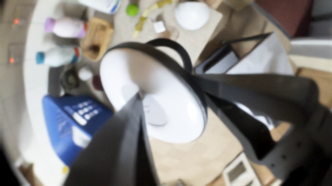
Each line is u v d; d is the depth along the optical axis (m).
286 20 1.304
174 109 0.069
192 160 1.664
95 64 0.463
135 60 0.061
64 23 0.269
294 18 1.295
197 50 0.468
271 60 0.494
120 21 0.435
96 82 0.424
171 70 0.060
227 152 1.656
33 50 0.201
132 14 0.396
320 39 0.811
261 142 0.054
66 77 0.396
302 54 1.111
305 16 1.282
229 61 1.072
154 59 0.060
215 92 0.066
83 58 0.455
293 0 1.237
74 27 0.325
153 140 1.569
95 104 0.459
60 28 0.260
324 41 0.743
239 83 0.051
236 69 0.497
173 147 1.599
